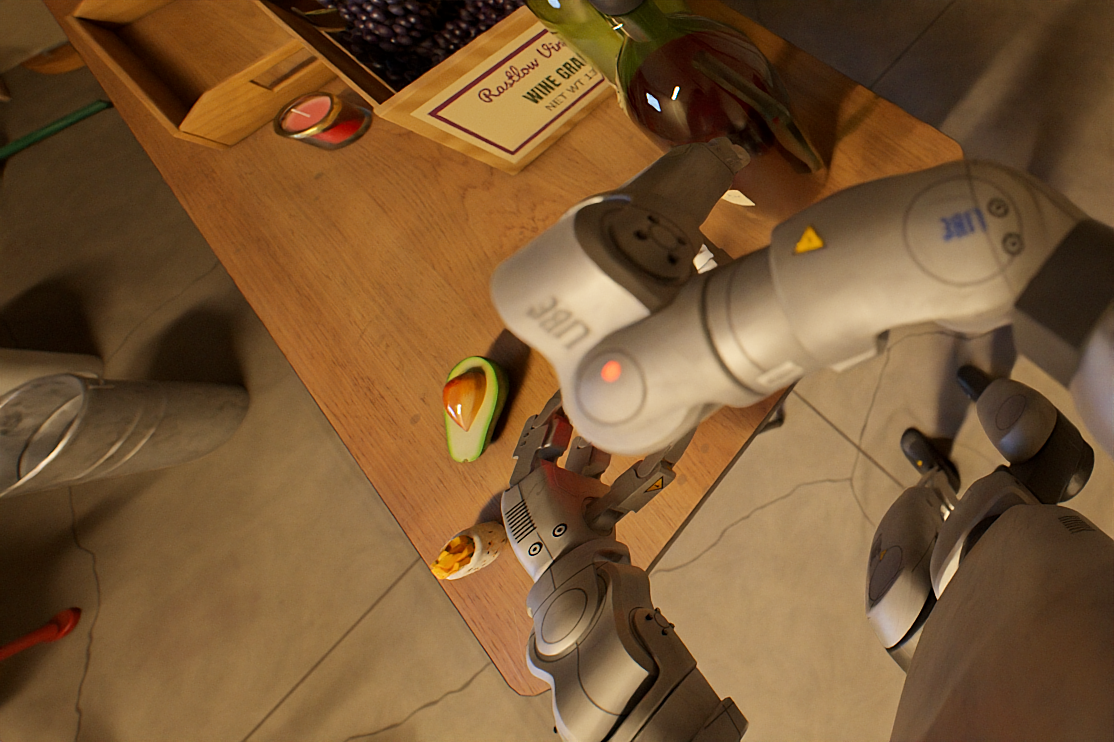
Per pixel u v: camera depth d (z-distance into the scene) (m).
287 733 0.884
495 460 0.440
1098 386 0.124
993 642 0.170
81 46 0.696
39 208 1.410
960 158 0.579
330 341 0.493
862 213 0.144
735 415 0.453
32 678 0.927
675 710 0.238
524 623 0.386
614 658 0.244
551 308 0.138
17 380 1.069
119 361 1.201
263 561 1.005
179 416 1.033
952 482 1.003
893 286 0.134
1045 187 0.156
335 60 0.505
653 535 0.411
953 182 0.147
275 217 0.560
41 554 1.019
